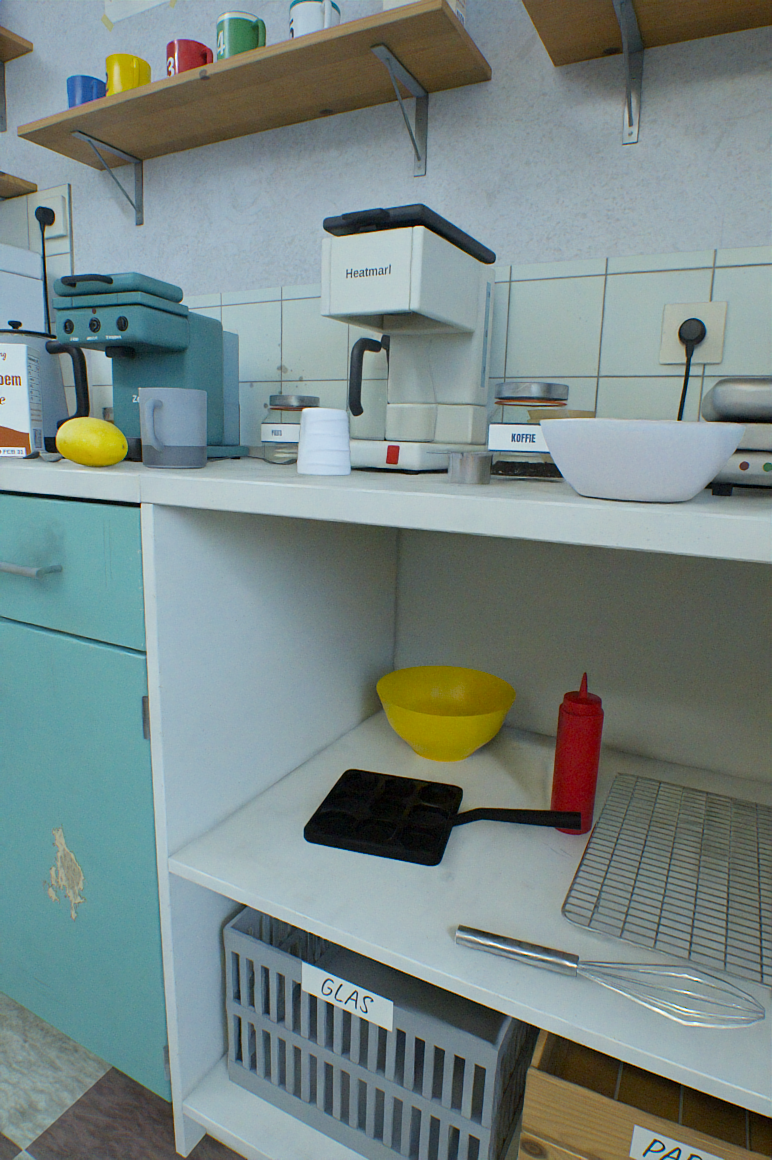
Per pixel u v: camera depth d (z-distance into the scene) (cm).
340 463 76.5
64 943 89.9
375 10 109.5
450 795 91.0
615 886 73.9
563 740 82.3
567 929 67.0
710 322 93.3
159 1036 83.2
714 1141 57.5
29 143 152.1
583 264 100.5
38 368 105.3
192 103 112.7
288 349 127.1
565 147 99.5
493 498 51.8
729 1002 57.9
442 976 61.1
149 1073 85.7
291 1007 79.2
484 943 62.8
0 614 84.3
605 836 83.6
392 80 99.4
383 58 97.1
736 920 68.6
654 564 100.9
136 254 142.0
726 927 65.3
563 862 78.1
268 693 90.7
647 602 102.3
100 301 96.9
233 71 102.3
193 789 79.3
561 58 95.9
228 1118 81.6
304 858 77.4
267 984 92.0
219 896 86.0
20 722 86.0
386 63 97.5
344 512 58.1
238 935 81.3
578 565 106.3
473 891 72.5
